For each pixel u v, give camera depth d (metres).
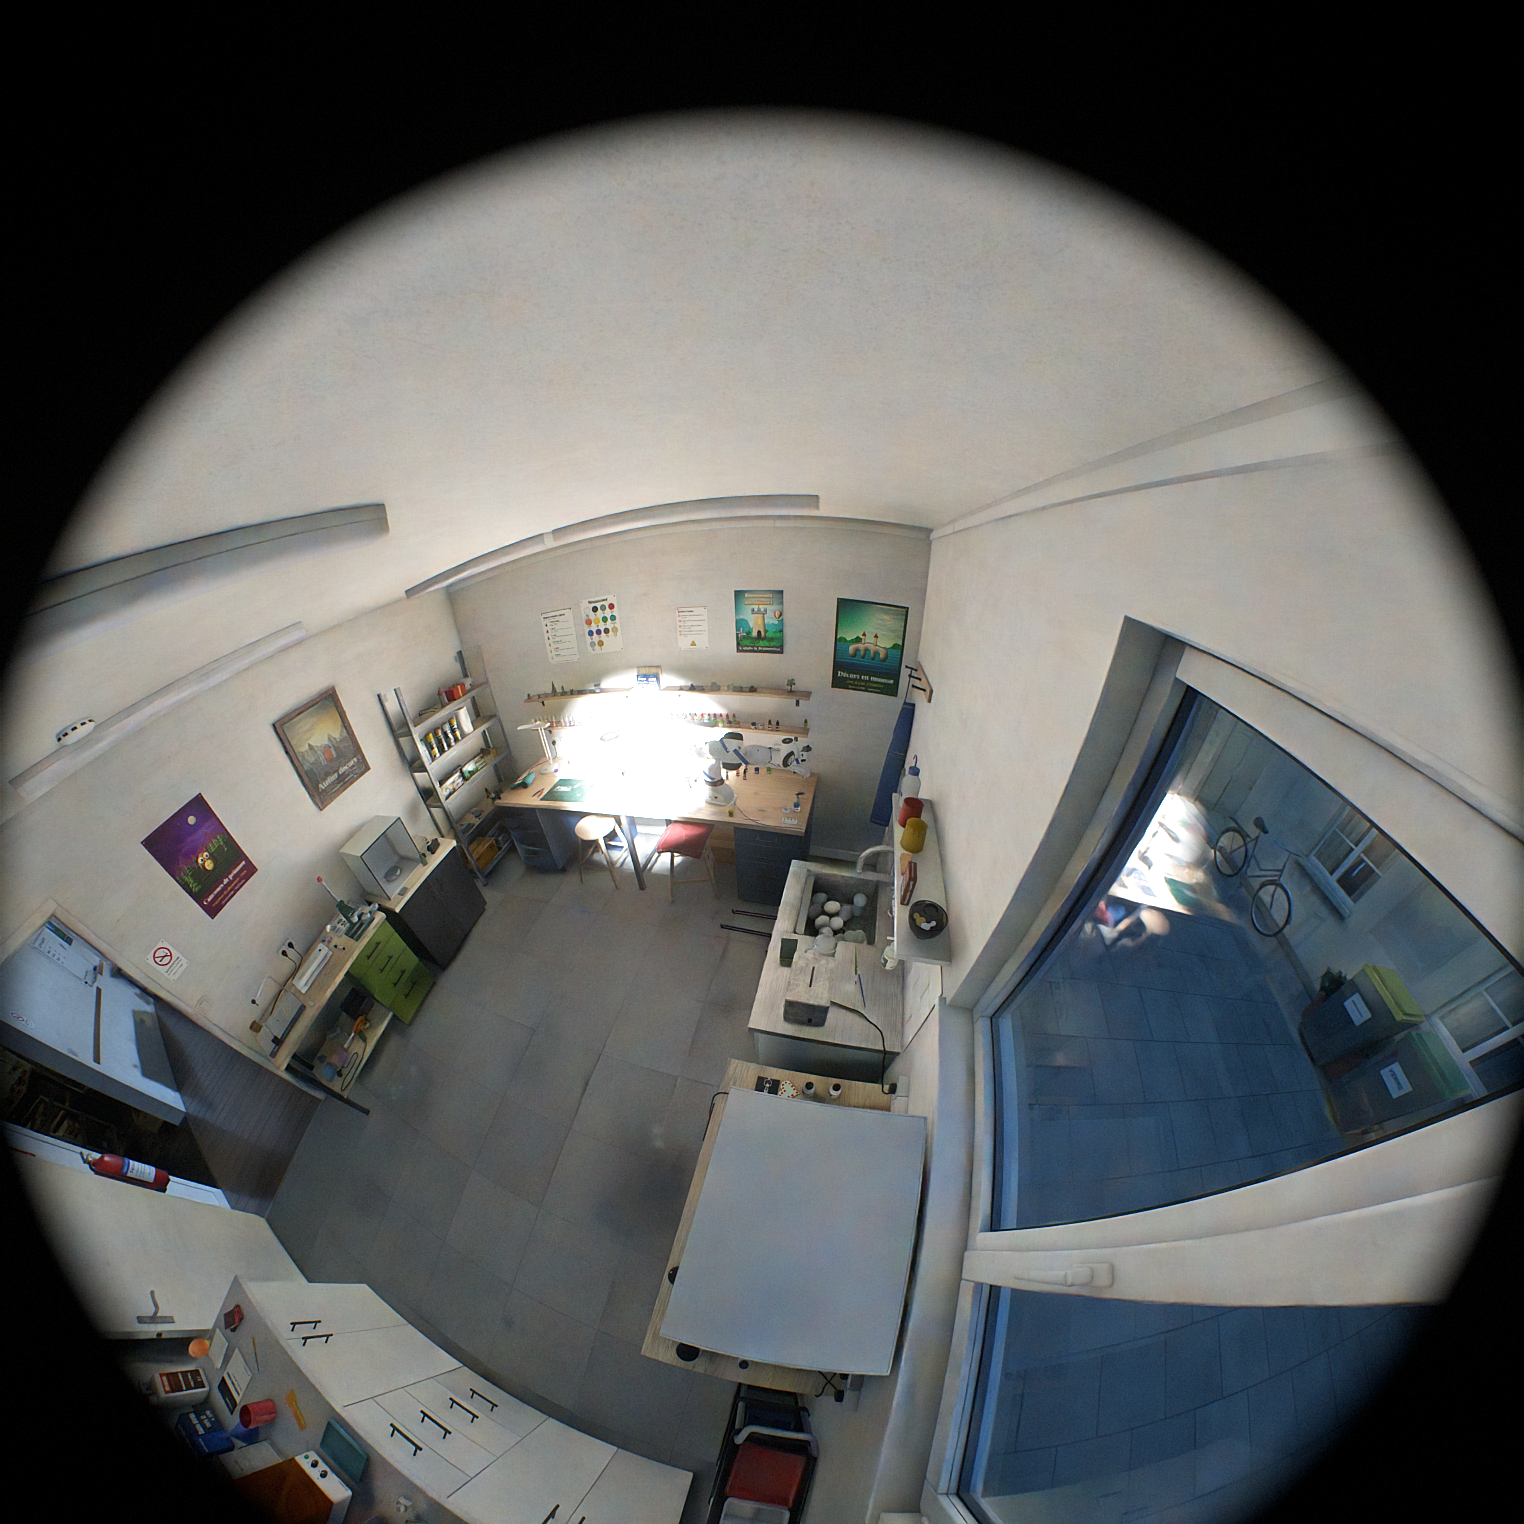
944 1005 1.004
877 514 1.339
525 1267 1.314
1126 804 0.457
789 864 2.611
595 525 1.200
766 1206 0.698
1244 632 0.148
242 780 1.057
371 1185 1.394
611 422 0.329
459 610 2.222
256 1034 1.188
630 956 2.710
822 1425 0.603
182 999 0.771
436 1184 1.519
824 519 1.608
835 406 0.315
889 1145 0.780
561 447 0.380
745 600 2.062
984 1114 0.750
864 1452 0.359
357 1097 1.759
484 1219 1.449
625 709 2.770
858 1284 0.569
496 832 3.452
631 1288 1.327
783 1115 0.840
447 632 2.266
